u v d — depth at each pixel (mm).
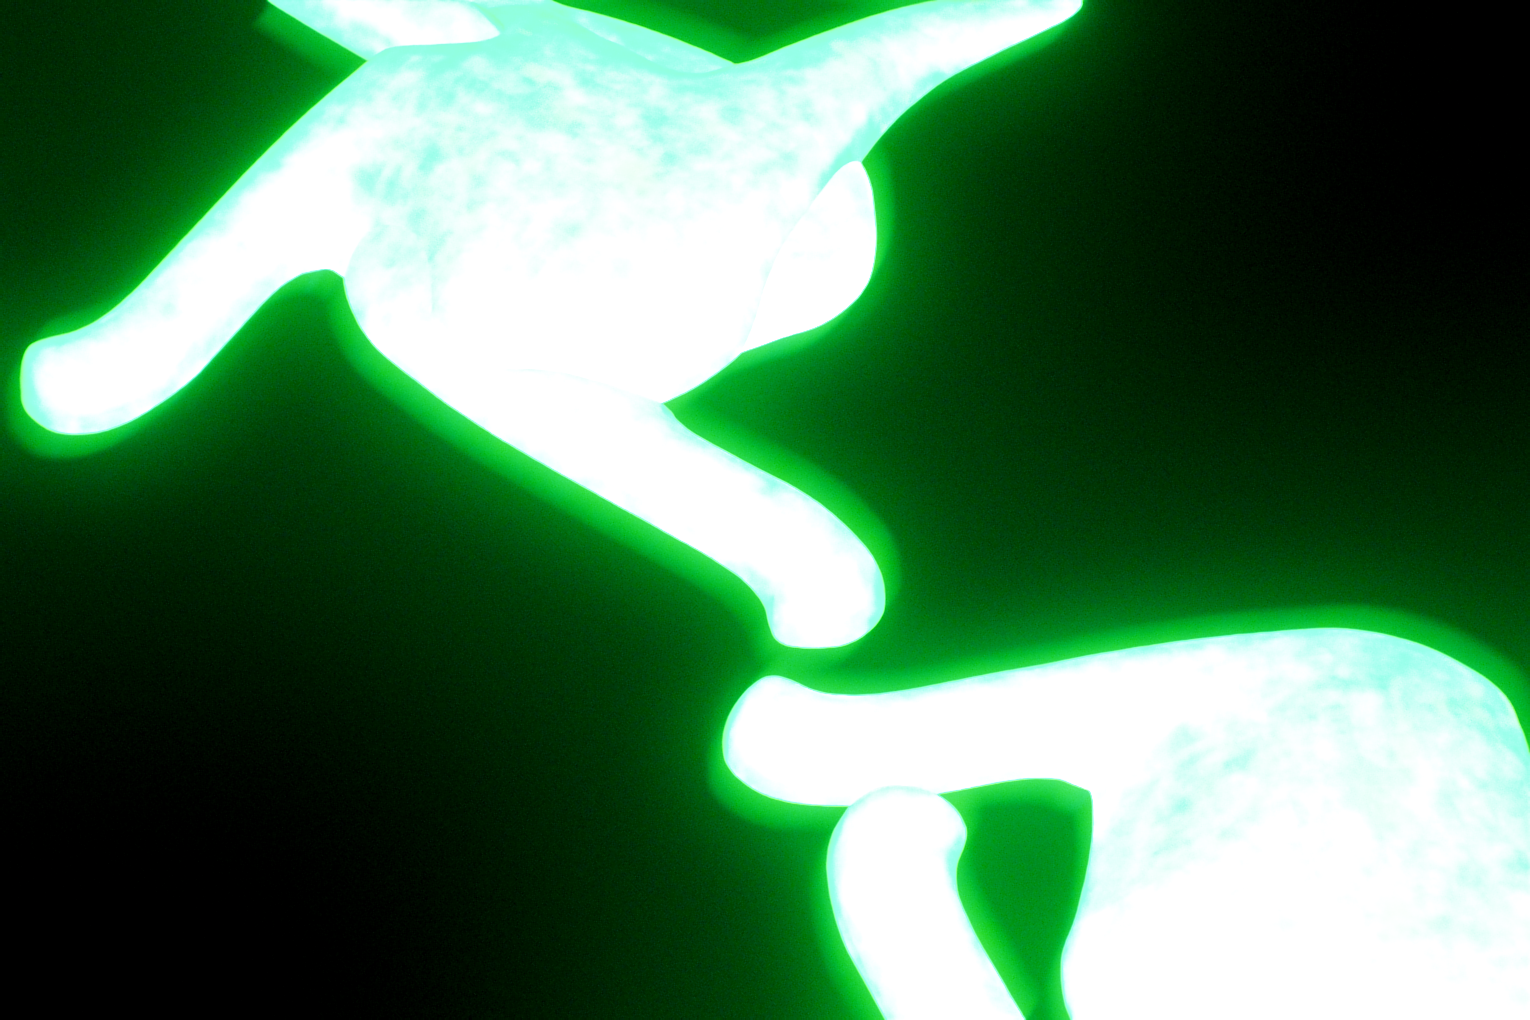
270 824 372
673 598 388
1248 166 422
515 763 376
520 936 365
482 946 364
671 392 402
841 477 397
